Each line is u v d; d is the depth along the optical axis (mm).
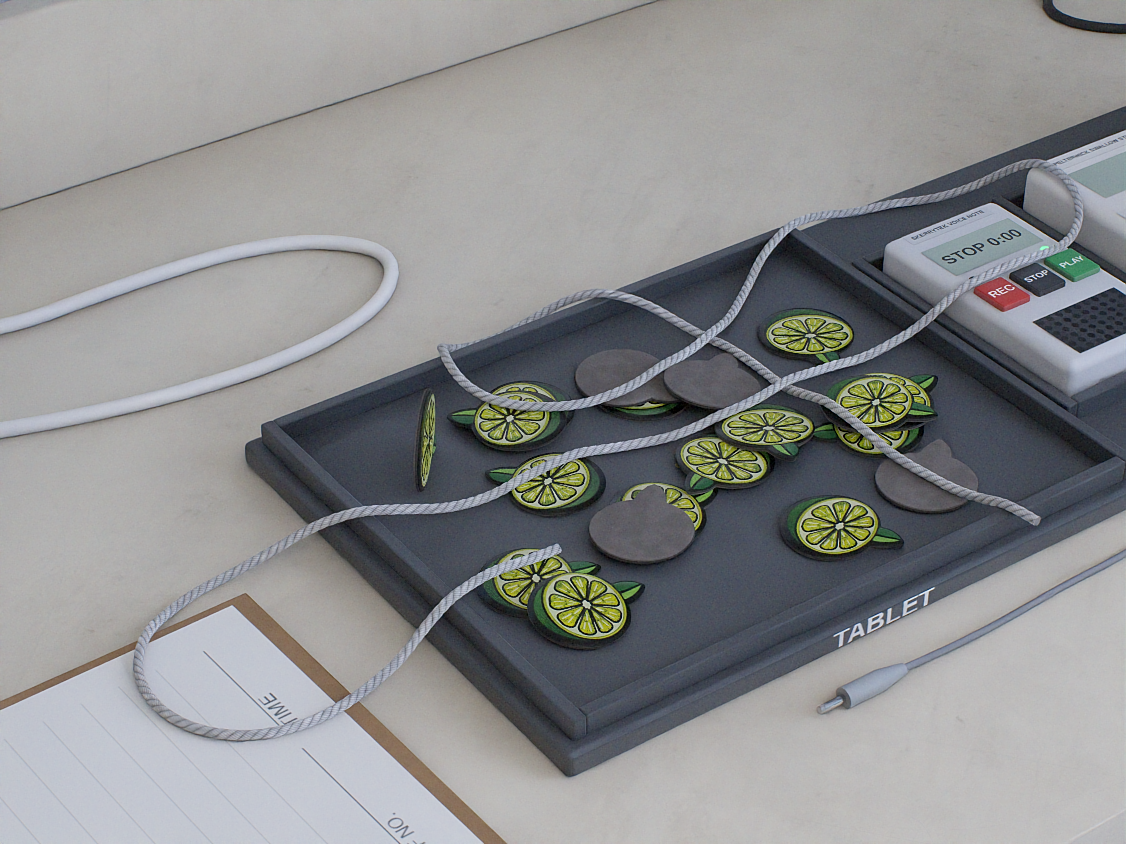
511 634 1024
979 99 1401
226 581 1065
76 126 1301
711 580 1052
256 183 1325
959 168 1342
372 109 1387
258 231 1287
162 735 987
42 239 1280
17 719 993
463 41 1420
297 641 1038
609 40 1453
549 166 1340
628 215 1302
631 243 1281
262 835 944
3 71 1262
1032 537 1078
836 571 1057
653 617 1033
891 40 1455
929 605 1059
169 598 1059
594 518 1075
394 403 1149
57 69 1279
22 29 1257
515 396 1145
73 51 1279
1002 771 981
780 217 1302
